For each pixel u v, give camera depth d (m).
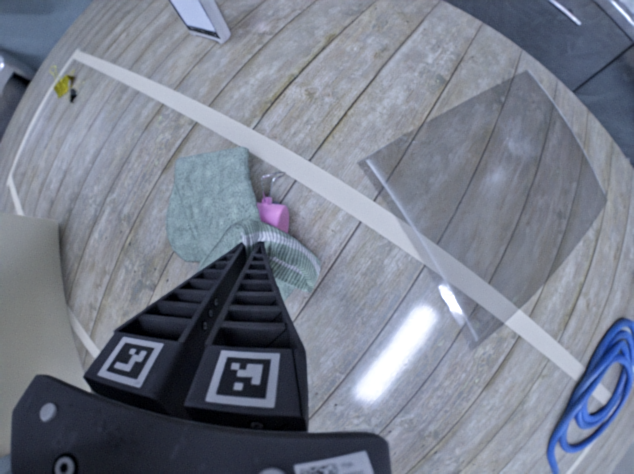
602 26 0.144
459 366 0.203
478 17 0.341
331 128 0.228
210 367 0.061
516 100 0.214
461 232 0.212
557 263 0.199
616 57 0.166
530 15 0.250
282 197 0.227
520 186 0.209
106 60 0.274
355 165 0.224
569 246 0.198
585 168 0.201
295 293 0.220
